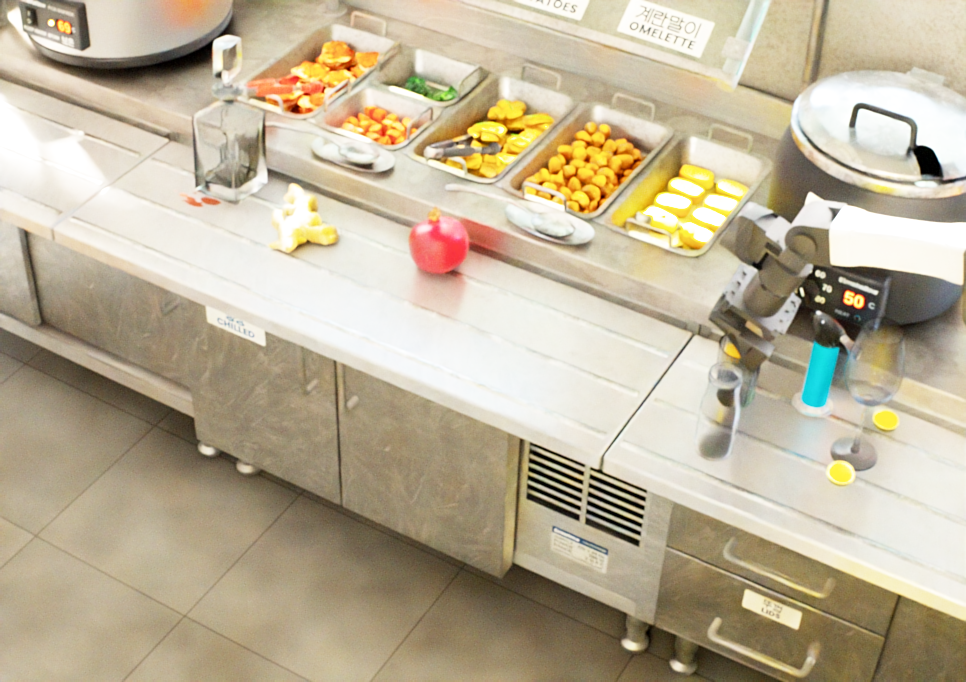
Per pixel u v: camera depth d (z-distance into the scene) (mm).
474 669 2947
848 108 2244
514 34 2913
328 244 2545
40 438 3395
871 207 2181
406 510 2970
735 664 2972
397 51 2931
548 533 2877
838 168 2183
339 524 3229
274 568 3129
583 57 2861
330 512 3255
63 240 2564
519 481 2835
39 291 3361
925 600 2015
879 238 1923
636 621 2933
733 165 2715
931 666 2524
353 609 3053
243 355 2966
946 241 1876
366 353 2337
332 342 2354
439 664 2954
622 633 3026
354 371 2821
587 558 2859
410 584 3109
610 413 2250
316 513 3251
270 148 2672
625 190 2599
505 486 2782
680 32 2203
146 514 3230
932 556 2047
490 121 2867
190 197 2638
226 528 3209
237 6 3067
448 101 2795
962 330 2339
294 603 3059
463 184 2558
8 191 2636
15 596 3041
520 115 2830
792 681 2721
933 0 2468
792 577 2579
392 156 2635
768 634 2686
